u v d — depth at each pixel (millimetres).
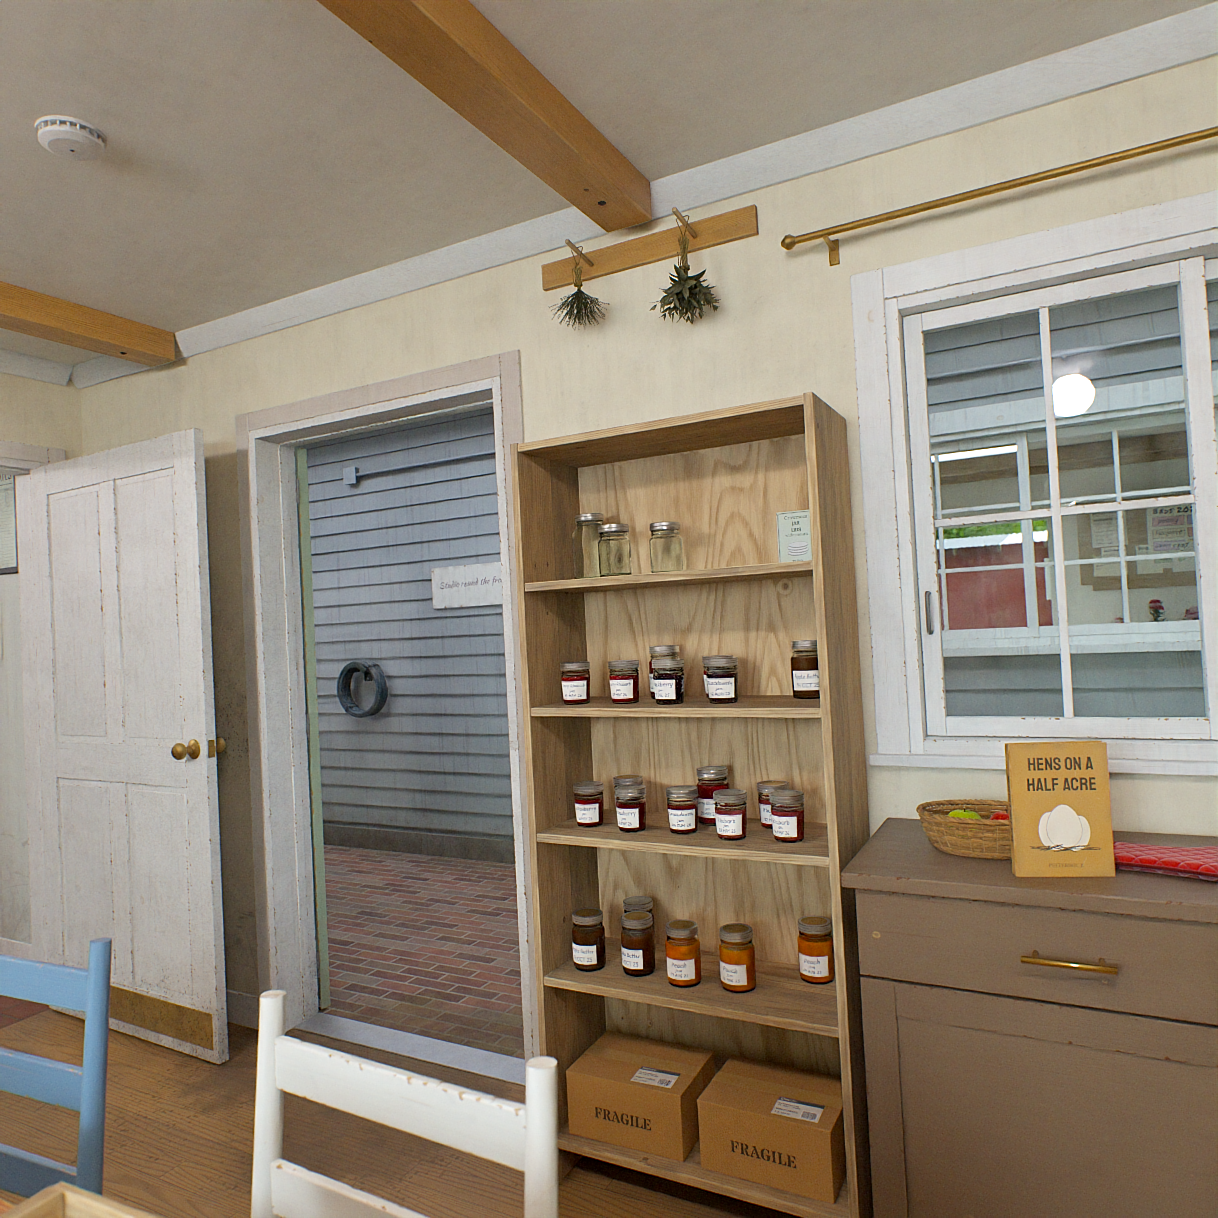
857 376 2001
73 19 1529
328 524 5569
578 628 2292
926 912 1509
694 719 2179
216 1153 2257
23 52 1606
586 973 2061
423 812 5212
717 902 2153
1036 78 1793
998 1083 1463
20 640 3663
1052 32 1698
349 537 5485
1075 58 1751
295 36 1601
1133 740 1786
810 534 1928
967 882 1469
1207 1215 1325
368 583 5399
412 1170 2143
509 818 4916
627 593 2267
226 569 3048
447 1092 835
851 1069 1716
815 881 2036
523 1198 2017
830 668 1746
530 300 2440
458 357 2561
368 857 5211
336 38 1612
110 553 2989
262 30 1581
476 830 5013
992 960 1460
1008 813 1651
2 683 3730
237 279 2655
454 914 4075
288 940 2969
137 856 2929
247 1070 2687
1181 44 1684
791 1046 2065
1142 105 1743
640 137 1991
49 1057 2841
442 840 5134
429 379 2598
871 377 1986
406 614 5258
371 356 2722
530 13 1572
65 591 3143
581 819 2095
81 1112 1156
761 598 2095
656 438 2011
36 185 2064
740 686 2122
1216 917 1299
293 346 2886
